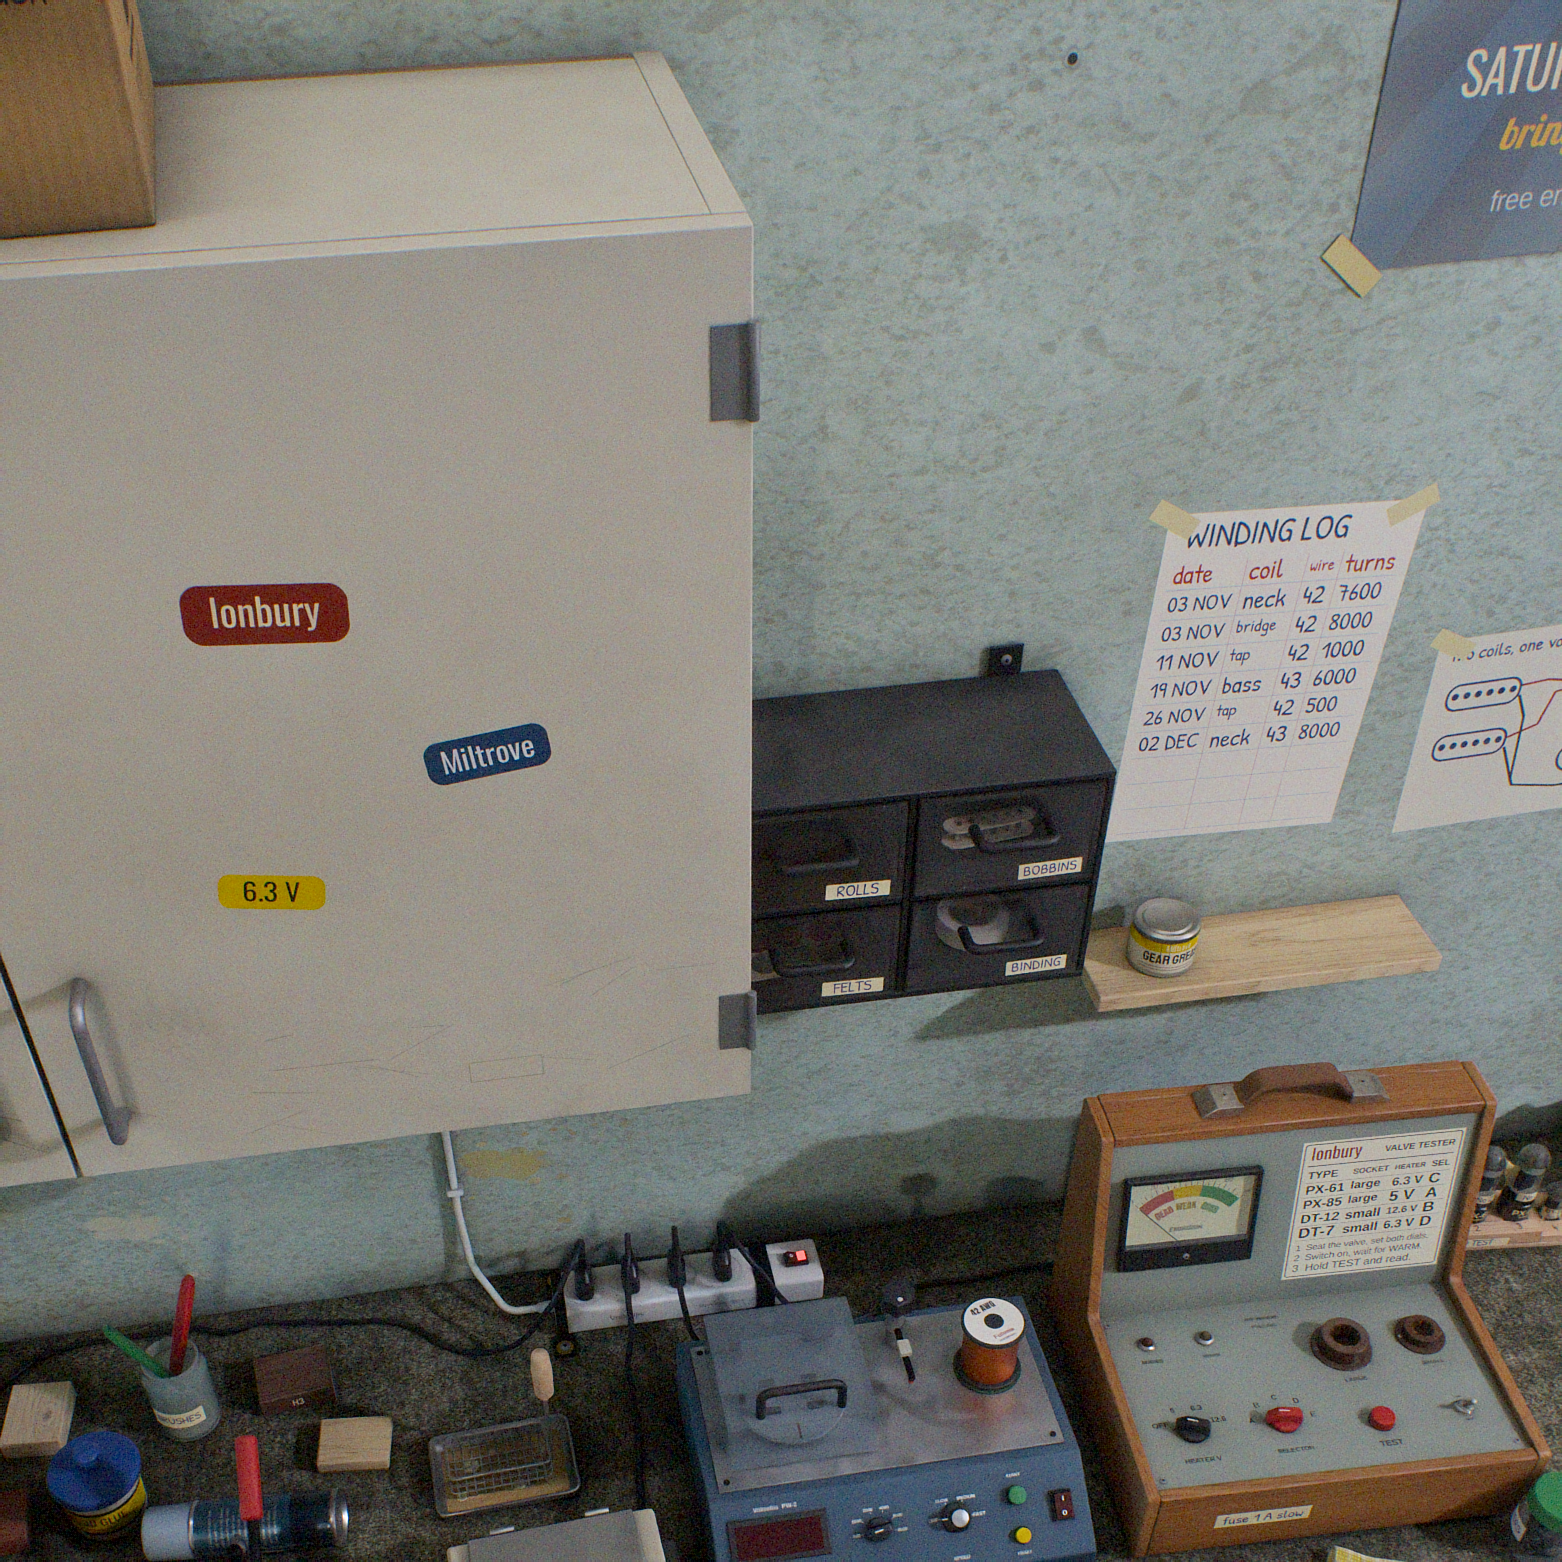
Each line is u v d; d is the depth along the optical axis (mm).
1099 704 1471
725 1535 1520
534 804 1081
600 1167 1749
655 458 944
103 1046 1154
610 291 882
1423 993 1772
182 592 952
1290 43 1145
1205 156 1185
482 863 1104
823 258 1189
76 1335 1780
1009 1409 1587
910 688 1419
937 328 1234
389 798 1061
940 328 1234
